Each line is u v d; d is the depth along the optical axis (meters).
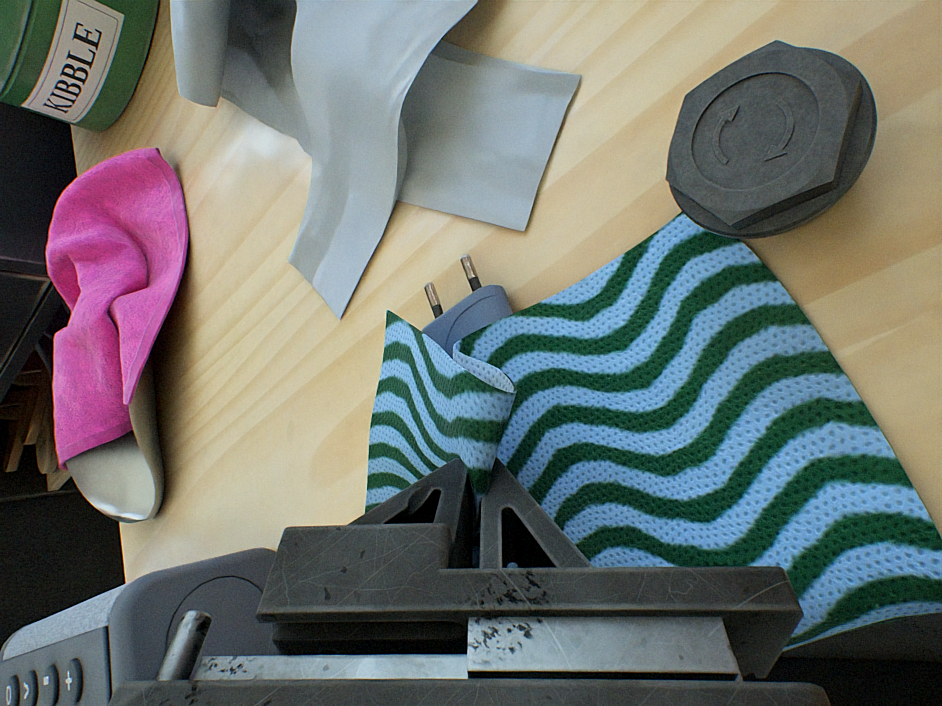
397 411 0.187
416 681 0.083
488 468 0.137
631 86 0.168
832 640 0.500
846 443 0.127
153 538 0.358
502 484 0.140
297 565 0.099
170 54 0.388
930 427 0.120
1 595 0.904
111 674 0.208
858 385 0.128
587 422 0.168
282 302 0.282
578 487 0.169
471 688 0.082
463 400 0.136
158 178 0.368
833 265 0.132
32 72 0.390
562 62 0.184
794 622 0.089
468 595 0.092
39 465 0.937
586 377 0.169
